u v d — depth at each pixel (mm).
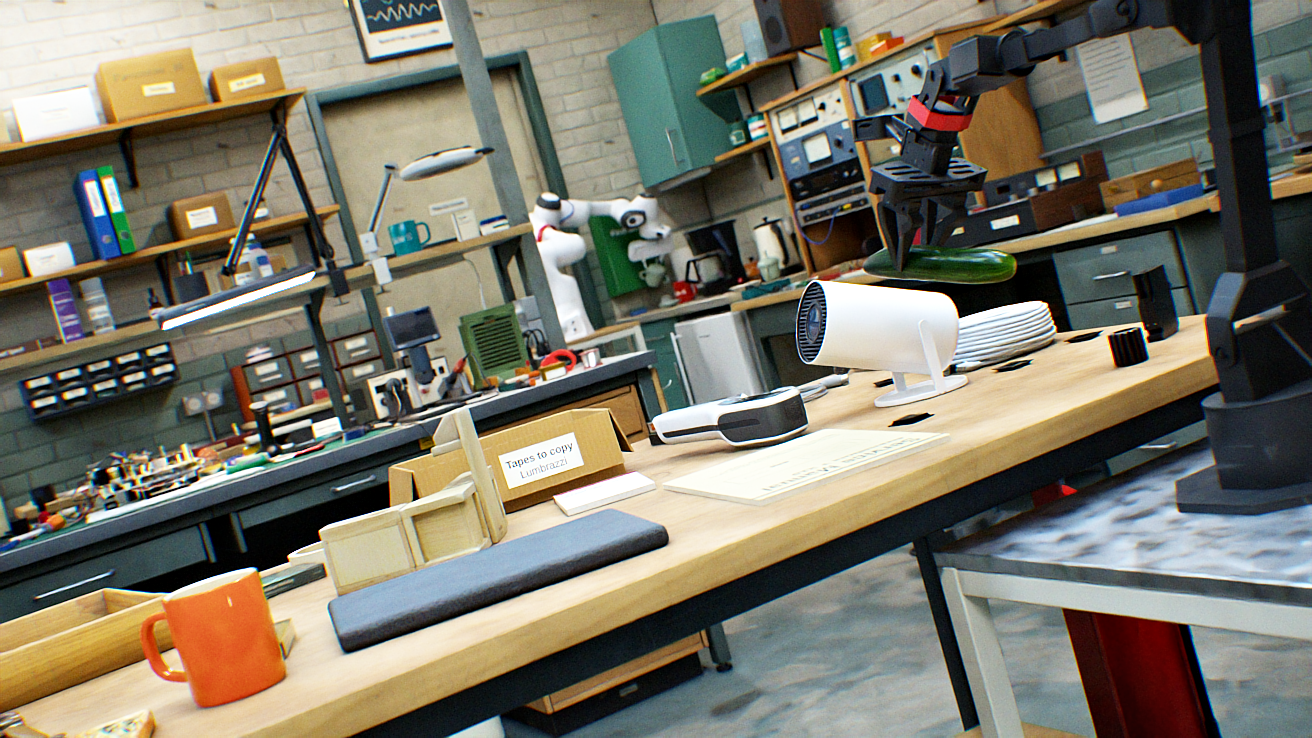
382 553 1537
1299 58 3767
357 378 5546
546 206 5793
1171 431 1534
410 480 1780
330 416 5215
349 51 5906
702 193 6570
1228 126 1218
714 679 3732
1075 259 3789
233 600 1171
